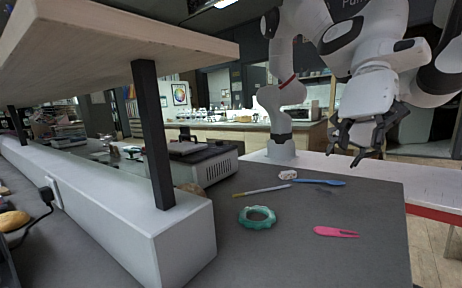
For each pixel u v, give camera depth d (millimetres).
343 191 583
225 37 5281
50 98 821
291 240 401
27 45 191
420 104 561
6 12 475
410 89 555
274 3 4054
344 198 544
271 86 1030
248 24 4809
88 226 452
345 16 3656
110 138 1598
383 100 404
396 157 3575
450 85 454
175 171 670
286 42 894
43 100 910
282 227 443
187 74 5986
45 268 381
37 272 374
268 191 621
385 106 399
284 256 362
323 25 649
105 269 365
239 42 5068
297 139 1972
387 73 415
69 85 474
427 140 4293
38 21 144
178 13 4171
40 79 372
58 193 560
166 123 3303
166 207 321
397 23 433
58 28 156
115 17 175
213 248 363
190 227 313
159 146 300
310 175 718
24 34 169
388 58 421
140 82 273
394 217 449
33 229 514
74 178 515
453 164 3086
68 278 353
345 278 311
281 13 763
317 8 628
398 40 407
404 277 308
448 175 750
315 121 2162
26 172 915
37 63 257
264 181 698
